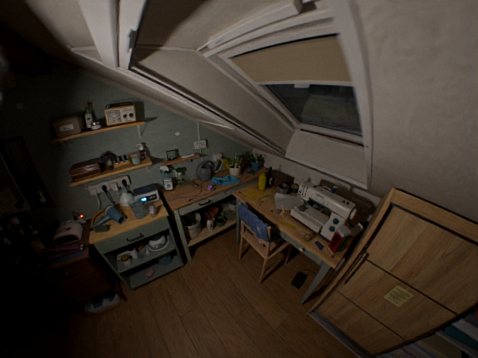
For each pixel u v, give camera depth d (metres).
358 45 0.107
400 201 0.463
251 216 1.147
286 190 1.404
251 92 0.955
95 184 1.031
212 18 0.362
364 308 0.685
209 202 1.467
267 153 1.859
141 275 1.306
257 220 1.094
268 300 1.227
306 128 1.279
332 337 0.886
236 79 0.855
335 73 0.496
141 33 0.401
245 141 1.661
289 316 1.086
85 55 0.422
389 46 0.090
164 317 1.048
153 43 0.508
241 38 0.441
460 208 0.276
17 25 0.226
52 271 0.639
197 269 1.507
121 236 0.959
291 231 1.063
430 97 0.105
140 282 1.240
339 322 0.852
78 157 0.920
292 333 0.960
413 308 0.462
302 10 0.294
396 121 0.175
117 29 0.226
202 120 1.344
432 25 0.054
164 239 1.356
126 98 1.001
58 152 0.816
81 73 0.748
